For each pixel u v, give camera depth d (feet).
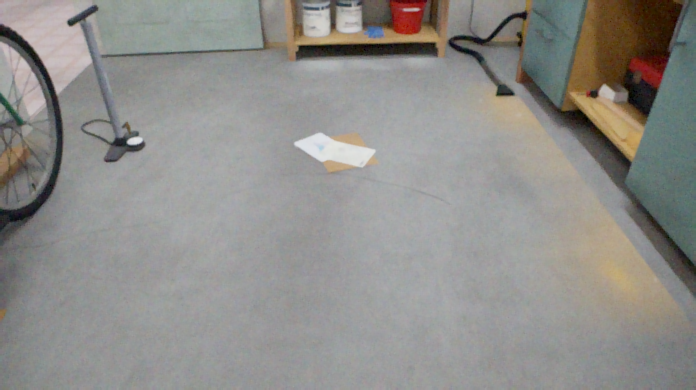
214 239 5.473
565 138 7.239
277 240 5.449
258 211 5.882
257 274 5.021
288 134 7.428
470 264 5.103
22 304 4.709
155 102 8.424
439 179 6.393
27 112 7.546
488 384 3.965
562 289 4.798
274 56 10.170
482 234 5.490
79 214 5.872
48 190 6.135
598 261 5.110
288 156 6.906
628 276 4.911
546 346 4.256
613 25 6.606
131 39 10.128
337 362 4.156
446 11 9.447
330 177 6.461
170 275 5.020
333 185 6.309
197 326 4.483
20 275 5.034
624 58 6.881
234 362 4.165
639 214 5.745
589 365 4.091
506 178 6.395
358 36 9.909
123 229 5.632
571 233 5.483
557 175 6.439
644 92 6.479
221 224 5.688
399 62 9.806
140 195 6.179
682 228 4.719
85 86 9.049
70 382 4.011
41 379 4.033
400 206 5.930
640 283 4.844
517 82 8.877
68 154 7.033
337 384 3.986
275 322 4.513
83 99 8.578
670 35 6.712
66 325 4.498
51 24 12.350
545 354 4.189
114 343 4.332
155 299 4.755
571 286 4.828
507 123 7.641
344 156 6.858
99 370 4.105
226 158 6.883
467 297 4.733
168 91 8.795
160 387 3.974
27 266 5.143
